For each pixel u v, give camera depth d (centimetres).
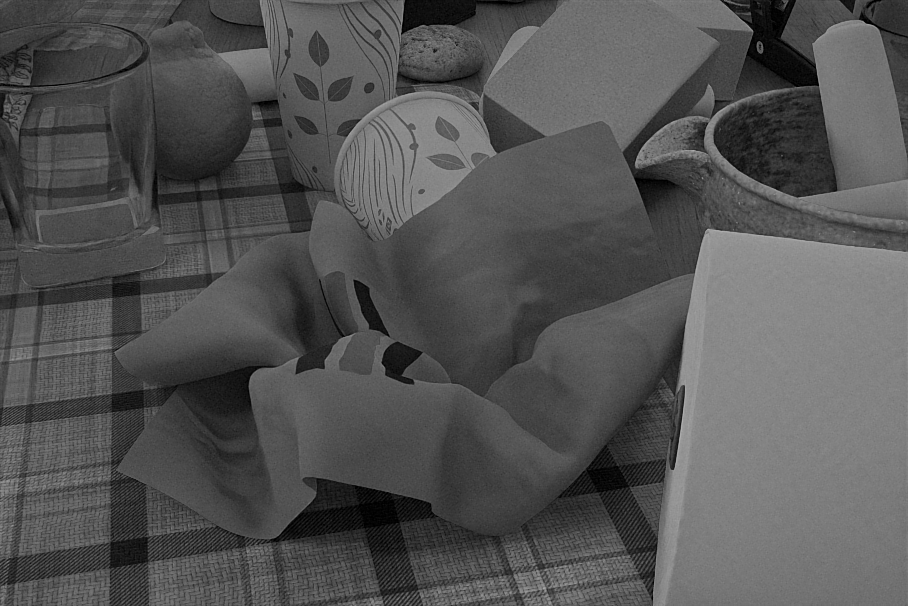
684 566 31.3
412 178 51.2
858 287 32.0
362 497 42.9
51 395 47.8
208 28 84.3
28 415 46.7
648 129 59.0
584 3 61.1
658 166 51.6
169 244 58.1
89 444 45.2
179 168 61.8
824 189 58.0
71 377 48.8
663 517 38.9
